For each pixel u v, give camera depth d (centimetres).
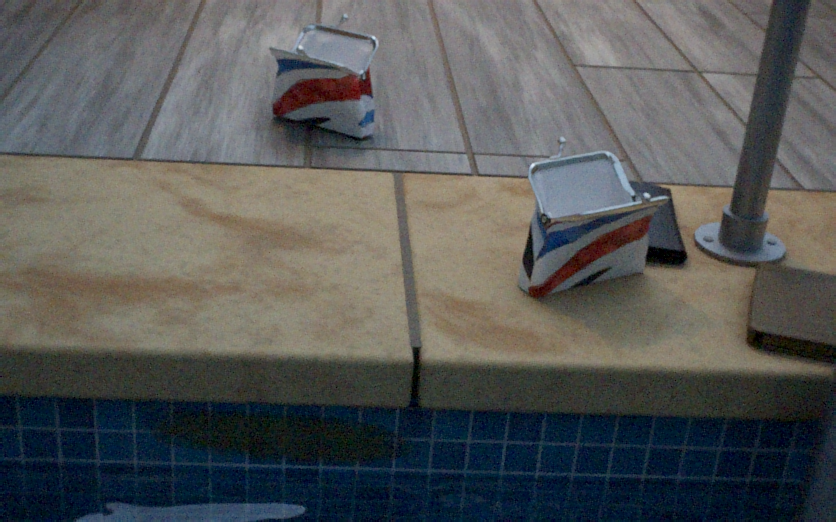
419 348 76.3
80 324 75.6
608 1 165.3
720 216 98.5
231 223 90.8
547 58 137.7
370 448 78.7
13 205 91.1
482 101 121.8
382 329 77.6
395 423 78.0
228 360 73.8
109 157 101.3
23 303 77.5
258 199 95.3
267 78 123.8
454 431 78.5
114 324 75.8
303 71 107.1
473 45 140.5
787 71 85.6
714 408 77.0
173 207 92.8
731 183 105.6
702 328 80.7
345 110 107.6
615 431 79.1
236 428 77.5
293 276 83.6
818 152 114.6
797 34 84.4
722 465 80.8
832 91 133.4
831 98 130.9
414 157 106.0
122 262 83.7
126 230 88.5
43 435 77.2
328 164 103.1
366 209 95.0
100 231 88.0
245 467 79.1
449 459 79.5
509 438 79.0
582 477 80.7
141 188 95.7
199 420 77.1
